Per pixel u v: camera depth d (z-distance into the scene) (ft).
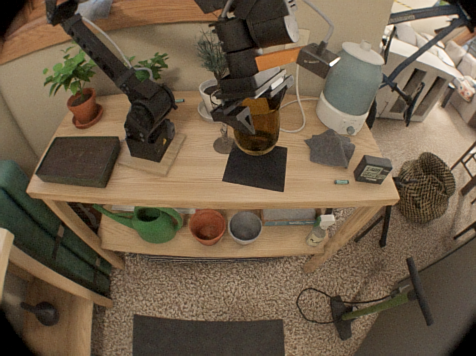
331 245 3.046
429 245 4.401
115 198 1.783
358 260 4.226
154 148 1.840
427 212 4.222
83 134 2.186
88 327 2.505
